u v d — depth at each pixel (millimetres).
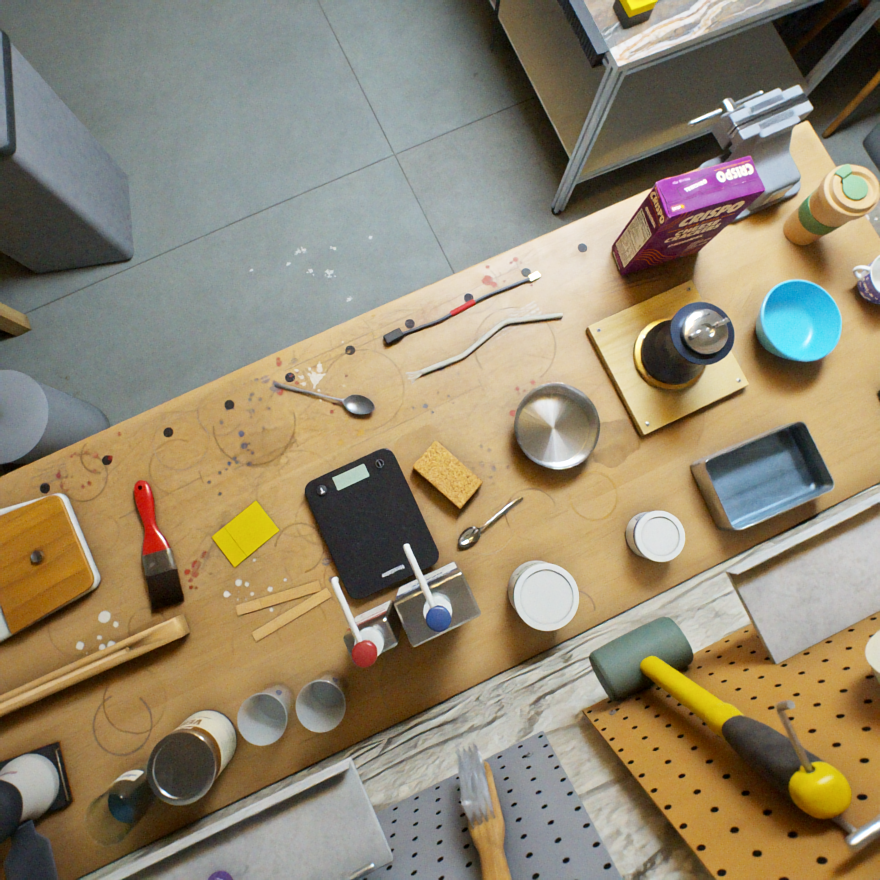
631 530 939
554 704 729
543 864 412
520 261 1038
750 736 389
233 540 959
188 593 949
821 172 1068
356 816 508
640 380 988
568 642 938
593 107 1496
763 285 1034
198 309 1957
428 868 469
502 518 971
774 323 1013
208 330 1947
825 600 538
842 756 381
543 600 872
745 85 1840
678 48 1337
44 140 1523
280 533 965
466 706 865
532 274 1028
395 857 507
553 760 547
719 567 952
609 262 1038
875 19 1599
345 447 986
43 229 1711
